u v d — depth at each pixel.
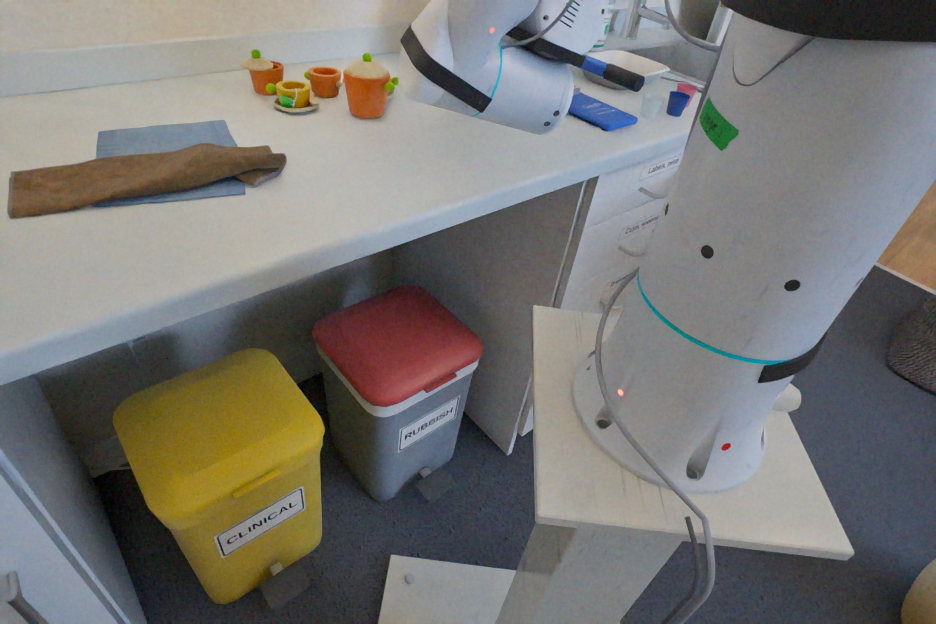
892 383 1.876
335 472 1.358
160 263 0.530
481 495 1.358
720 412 0.355
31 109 0.761
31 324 0.448
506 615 0.785
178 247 0.553
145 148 0.703
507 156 0.822
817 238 0.270
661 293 0.343
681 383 0.353
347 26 1.080
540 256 1.093
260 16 0.972
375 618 1.108
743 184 0.276
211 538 0.914
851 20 0.211
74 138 0.708
